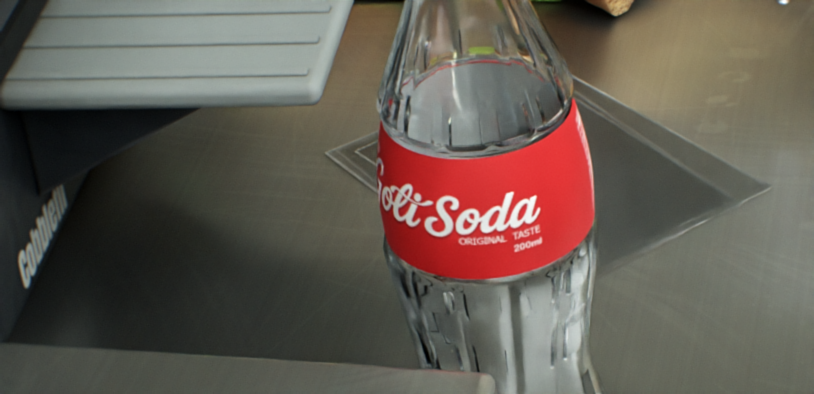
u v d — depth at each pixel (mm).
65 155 684
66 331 690
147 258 719
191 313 692
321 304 690
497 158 542
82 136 679
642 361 654
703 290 680
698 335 662
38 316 698
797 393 637
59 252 725
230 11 686
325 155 760
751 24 807
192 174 757
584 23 817
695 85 776
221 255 716
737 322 665
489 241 550
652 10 821
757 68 782
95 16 691
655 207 718
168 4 695
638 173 735
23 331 692
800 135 745
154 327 688
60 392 530
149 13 689
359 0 846
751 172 729
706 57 791
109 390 529
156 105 657
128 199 747
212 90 652
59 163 685
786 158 734
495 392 525
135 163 765
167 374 532
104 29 685
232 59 664
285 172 753
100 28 686
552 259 560
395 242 566
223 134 776
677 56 793
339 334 677
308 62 659
